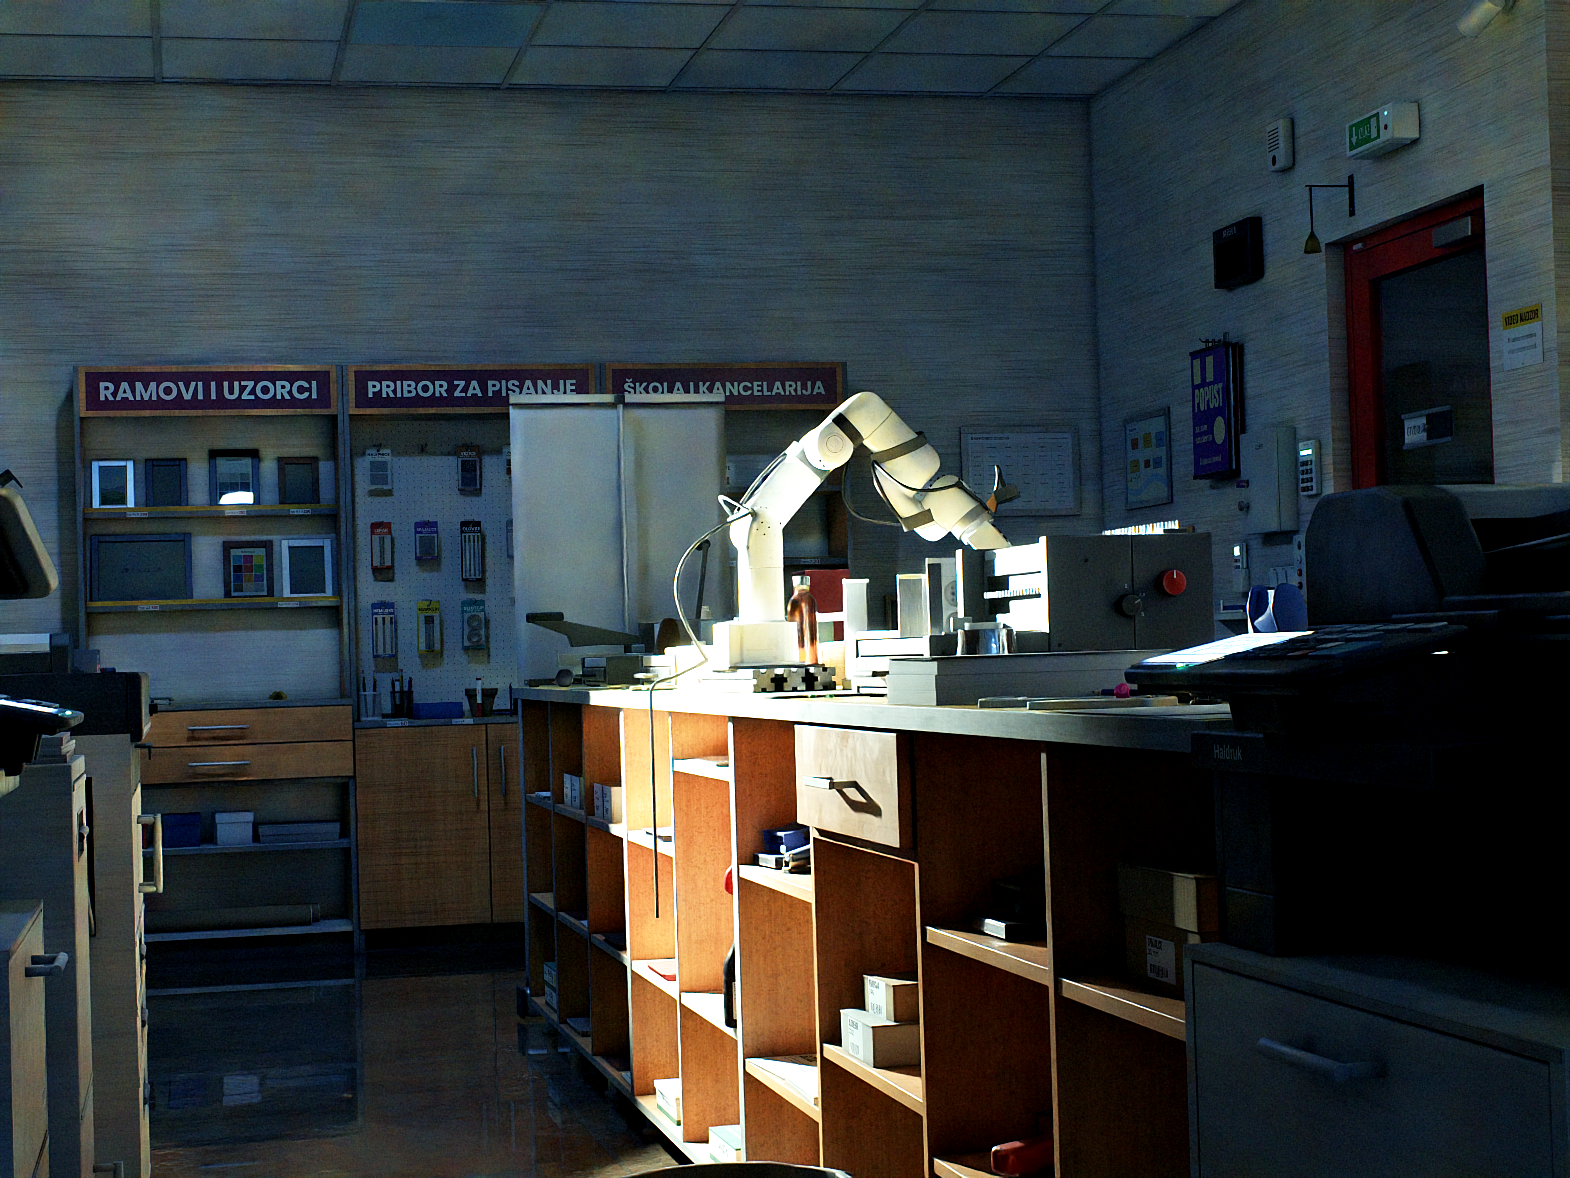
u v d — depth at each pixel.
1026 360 9.874
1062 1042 2.677
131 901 4.026
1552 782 1.721
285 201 9.283
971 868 3.181
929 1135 3.160
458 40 8.669
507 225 9.455
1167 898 2.497
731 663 4.661
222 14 8.273
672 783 4.776
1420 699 1.907
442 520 9.340
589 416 7.209
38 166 9.100
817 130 9.720
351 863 8.872
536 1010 7.074
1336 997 1.822
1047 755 2.683
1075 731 2.521
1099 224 9.877
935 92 9.741
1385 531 1.979
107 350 9.133
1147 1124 2.695
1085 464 9.913
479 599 9.360
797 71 9.338
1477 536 2.133
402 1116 5.656
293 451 9.251
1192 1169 2.097
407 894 8.888
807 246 9.699
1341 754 1.834
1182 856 2.712
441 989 7.843
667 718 5.325
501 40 8.688
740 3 8.318
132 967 4.023
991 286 9.852
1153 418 9.361
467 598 9.349
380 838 8.873
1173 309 9.163
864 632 4.908
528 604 7.150
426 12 8.284
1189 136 8.978
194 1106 5.870
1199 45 8.870
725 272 9.627
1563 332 6.619
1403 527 1.949
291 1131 5.515
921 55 9.126
